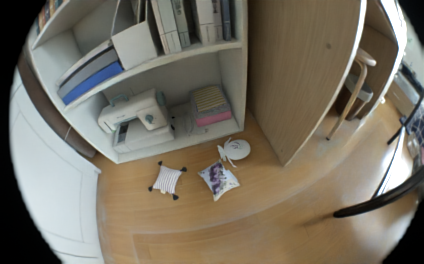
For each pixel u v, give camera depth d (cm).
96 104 43.8
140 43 23.8
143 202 40.7
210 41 29.8
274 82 38.9
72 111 27.5
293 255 24.0
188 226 35.5
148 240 30.3
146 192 43.7
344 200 32.0
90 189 34.8
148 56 27.0
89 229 21.0
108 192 41.8
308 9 15.5
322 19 14.0
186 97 71.6
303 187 40.6
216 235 33.2
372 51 31.8
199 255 28.1
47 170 13.2
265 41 35.0
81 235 14.5
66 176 23.0
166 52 28.6
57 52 14.8
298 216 33.8
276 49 31.7
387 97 70.3
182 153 55.3
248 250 28.6
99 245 21.3
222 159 52.3
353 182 35.4
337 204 32.1
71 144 39.2
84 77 22.2
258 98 54.3
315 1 12.7
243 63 34.8
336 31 12.7
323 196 36.2
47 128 17.5
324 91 21.1
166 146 56.2
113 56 23.4
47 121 23.0
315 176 42.3
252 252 27.9
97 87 25.0
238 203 40.4
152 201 41.3
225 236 32.8
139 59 26.6
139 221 35.2
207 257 27.6
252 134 59.0
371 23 17.7
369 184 31.1
